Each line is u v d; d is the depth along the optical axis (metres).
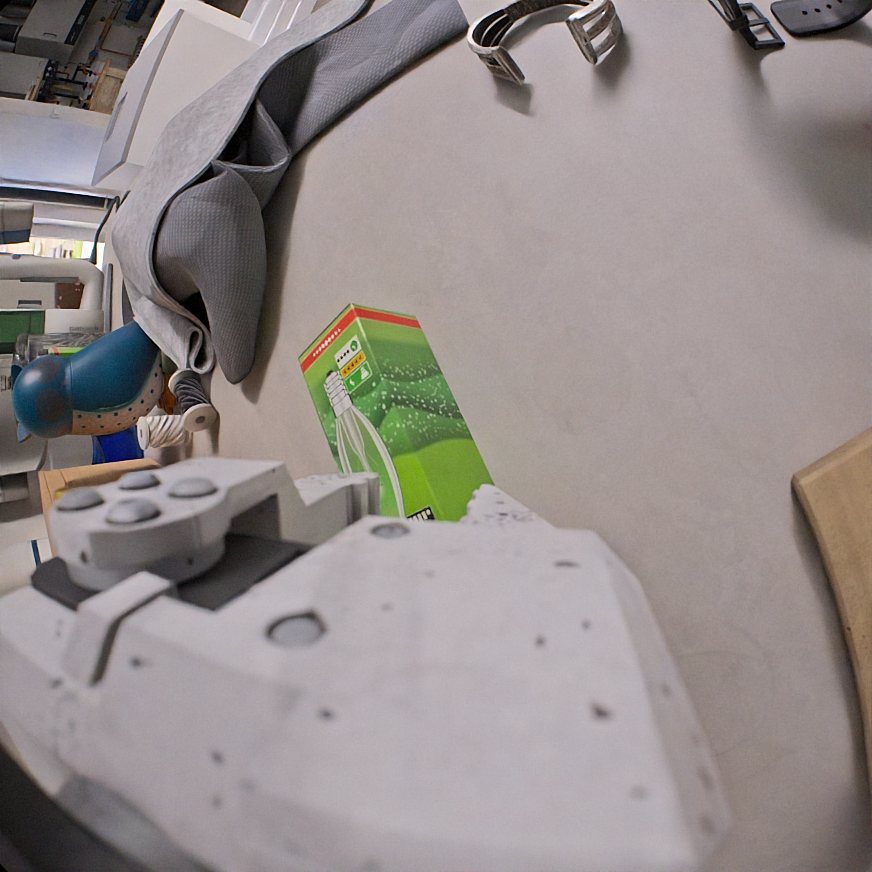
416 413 0.145
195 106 0.200
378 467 0.145
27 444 0.612
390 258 0.182
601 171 0.126
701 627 0.121
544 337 0.146
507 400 0.156
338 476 0.110
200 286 0.208
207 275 0.200
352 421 0.150
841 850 0.073
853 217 0.081
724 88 0.095
